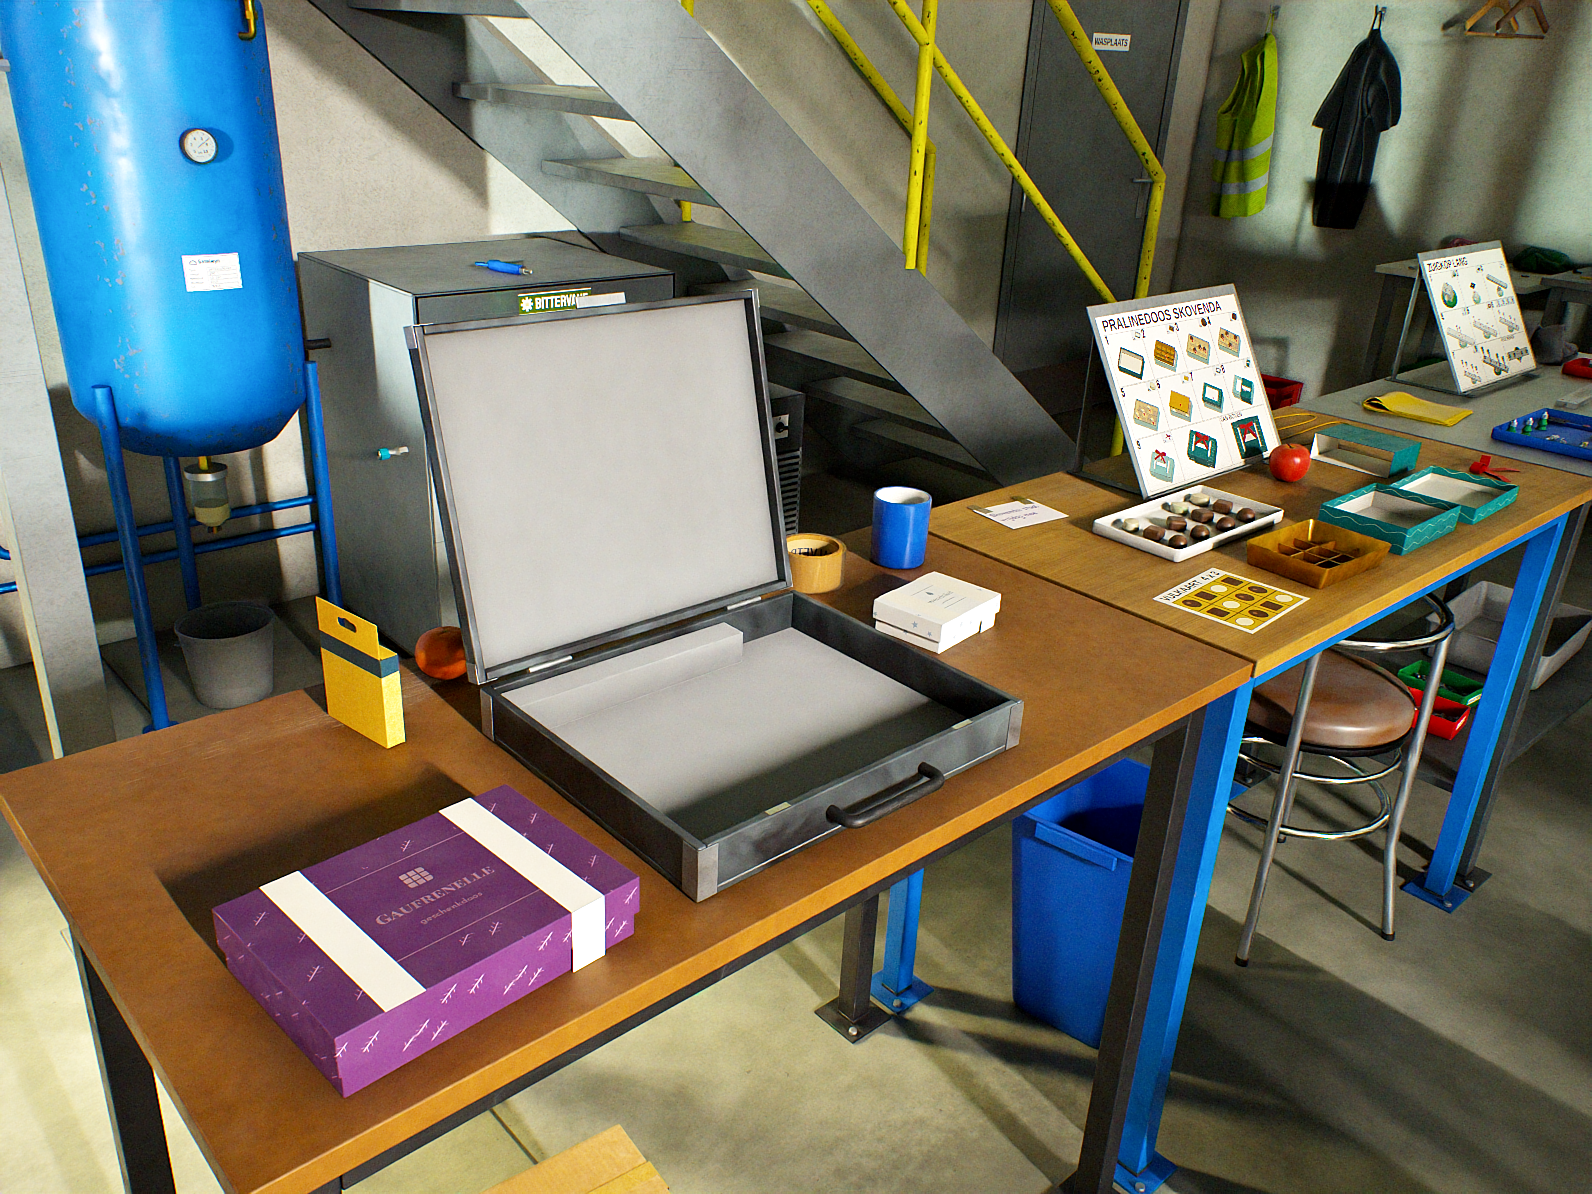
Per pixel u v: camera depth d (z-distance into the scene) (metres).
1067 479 2.137
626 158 3.857
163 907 1.010
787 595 1.500
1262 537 1.829
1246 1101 2.082
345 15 3.186
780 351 4.310
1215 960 2.400
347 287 3.026
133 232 2.522
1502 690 2.419
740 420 1.460
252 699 3.097
